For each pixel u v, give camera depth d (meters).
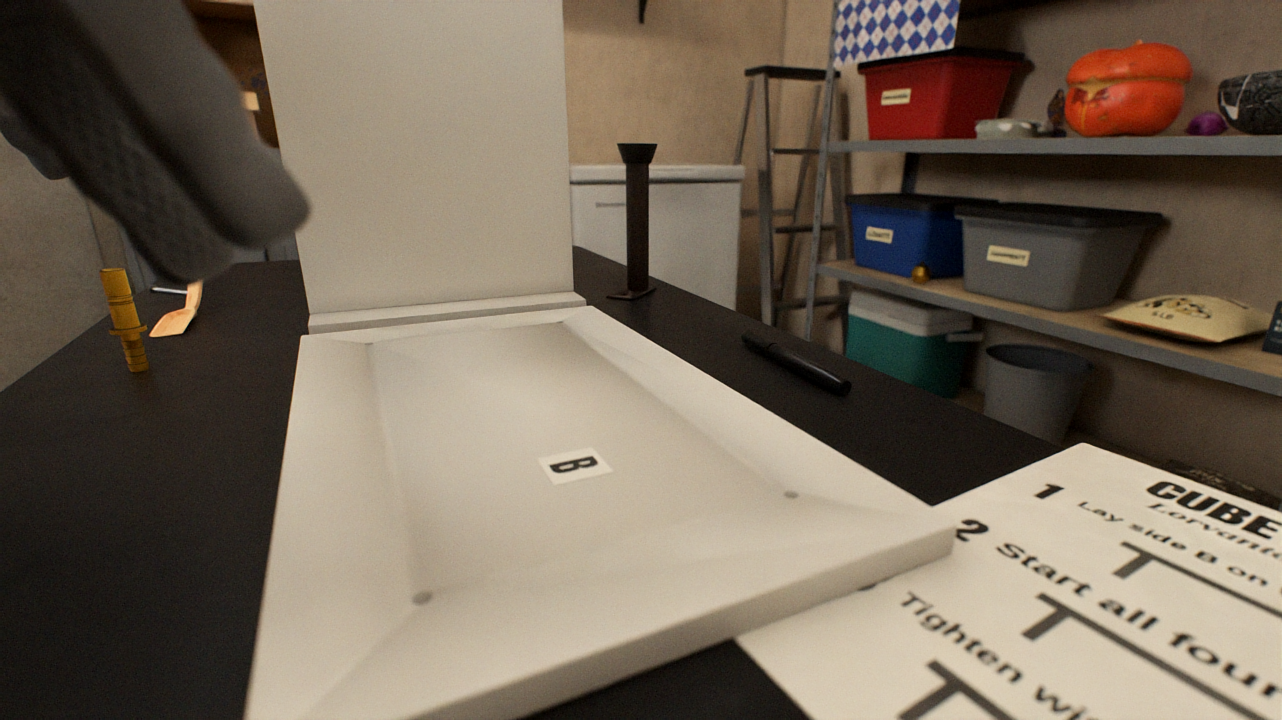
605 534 0.257
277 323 0.623
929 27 1.754
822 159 2.238
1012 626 0.231
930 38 1.756
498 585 0.226
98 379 0.470
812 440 0.342
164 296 0.730
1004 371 1.803
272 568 0.235
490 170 0.623
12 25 0.169
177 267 0.190
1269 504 1.463
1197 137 1.253
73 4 0.134
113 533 0.284
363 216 0.587
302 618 0.210
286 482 0.295
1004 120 1.709
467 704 0.181
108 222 2.144
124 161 0.182
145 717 0.193
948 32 1.698
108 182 0.179
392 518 0.267
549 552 0.245
